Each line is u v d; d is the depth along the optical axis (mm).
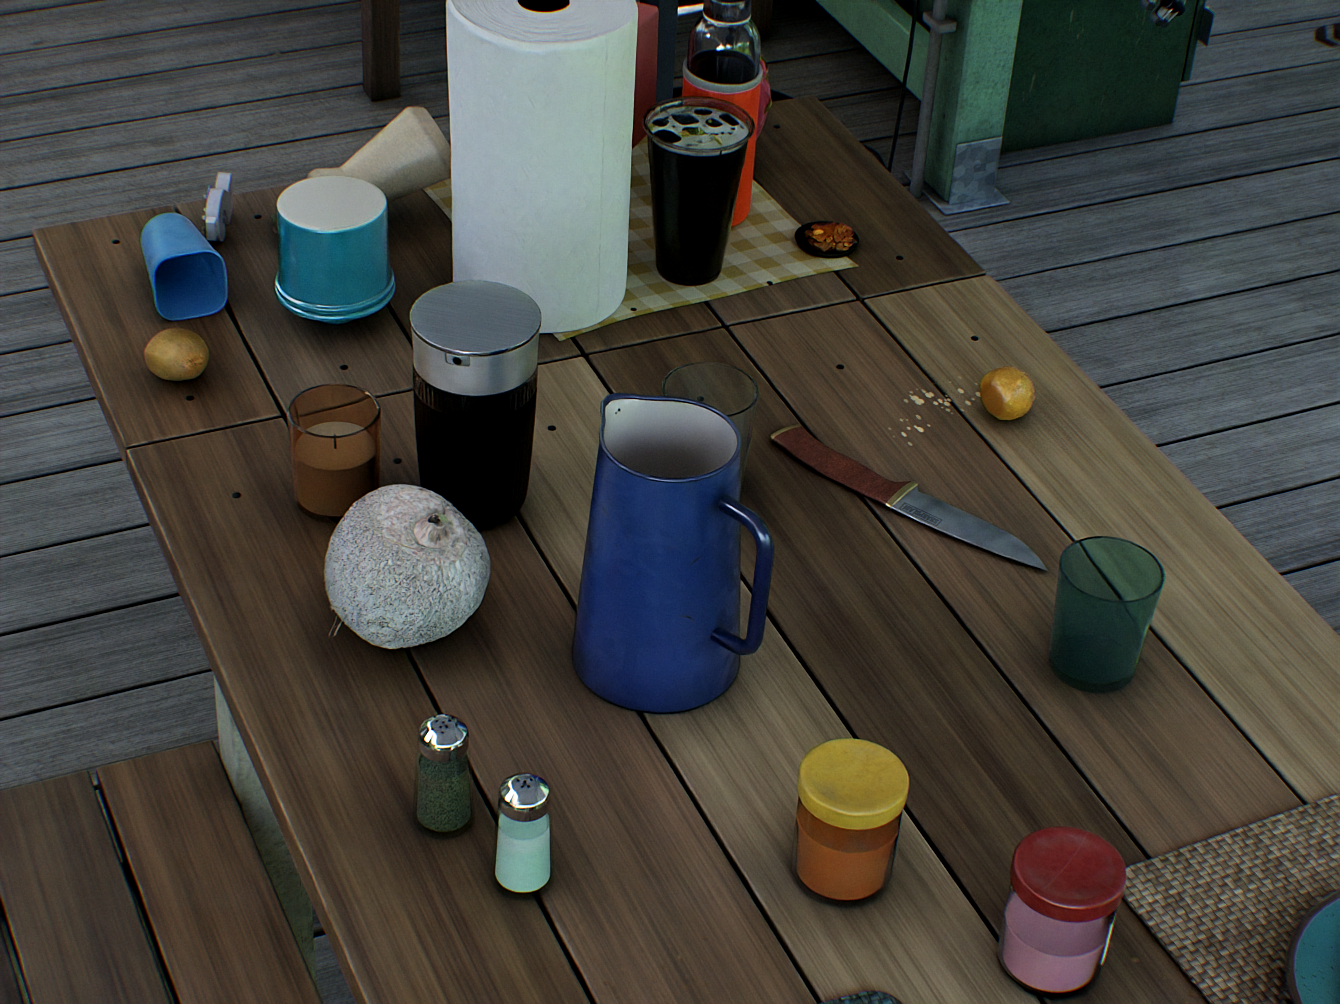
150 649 2861
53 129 3820
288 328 2092
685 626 1687
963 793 1680
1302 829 1662
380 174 2175
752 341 2111
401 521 1718
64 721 2756
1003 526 1921
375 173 2175
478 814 1641
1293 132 4015
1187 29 3904
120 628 2888
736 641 1690
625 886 1595
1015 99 3844
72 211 3627
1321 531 3154
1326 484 3237
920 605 1839
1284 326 3541
